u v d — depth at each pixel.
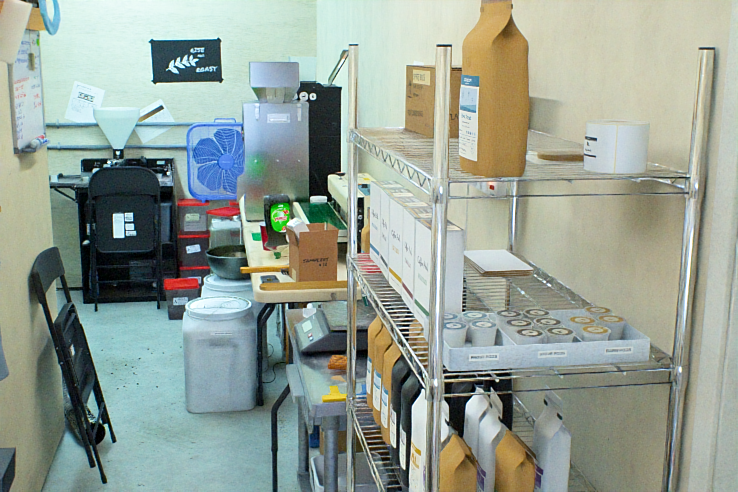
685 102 1.516
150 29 6.482
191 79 6.598
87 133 6.557
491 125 1.389
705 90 1.416
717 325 1.411
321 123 4.897
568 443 1.678
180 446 4.149
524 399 2.352
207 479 3.838
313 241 3.415
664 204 1.595
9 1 2.884
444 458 1.580
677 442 1.541
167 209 6.359
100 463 3.768
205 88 6.632
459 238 1.649
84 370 3.983
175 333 5.763
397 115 3.861
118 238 6.247
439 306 1.416
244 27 6.589
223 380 4.502
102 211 6.224
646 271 1.668
